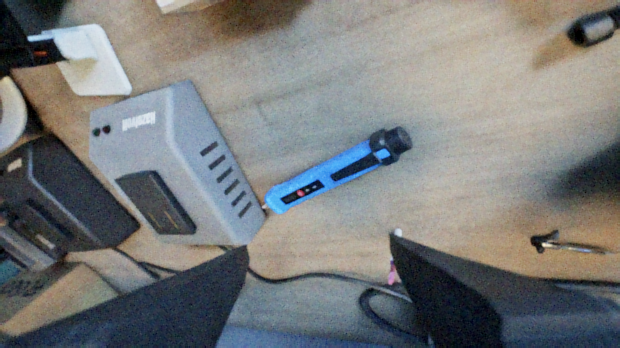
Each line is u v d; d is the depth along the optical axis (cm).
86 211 34.5
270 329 46.7
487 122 18.7
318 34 18.7
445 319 9.1
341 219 27.7
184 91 22.4
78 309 52.4
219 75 22.7
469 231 23.9
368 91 19.9
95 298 54.9
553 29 15.1
